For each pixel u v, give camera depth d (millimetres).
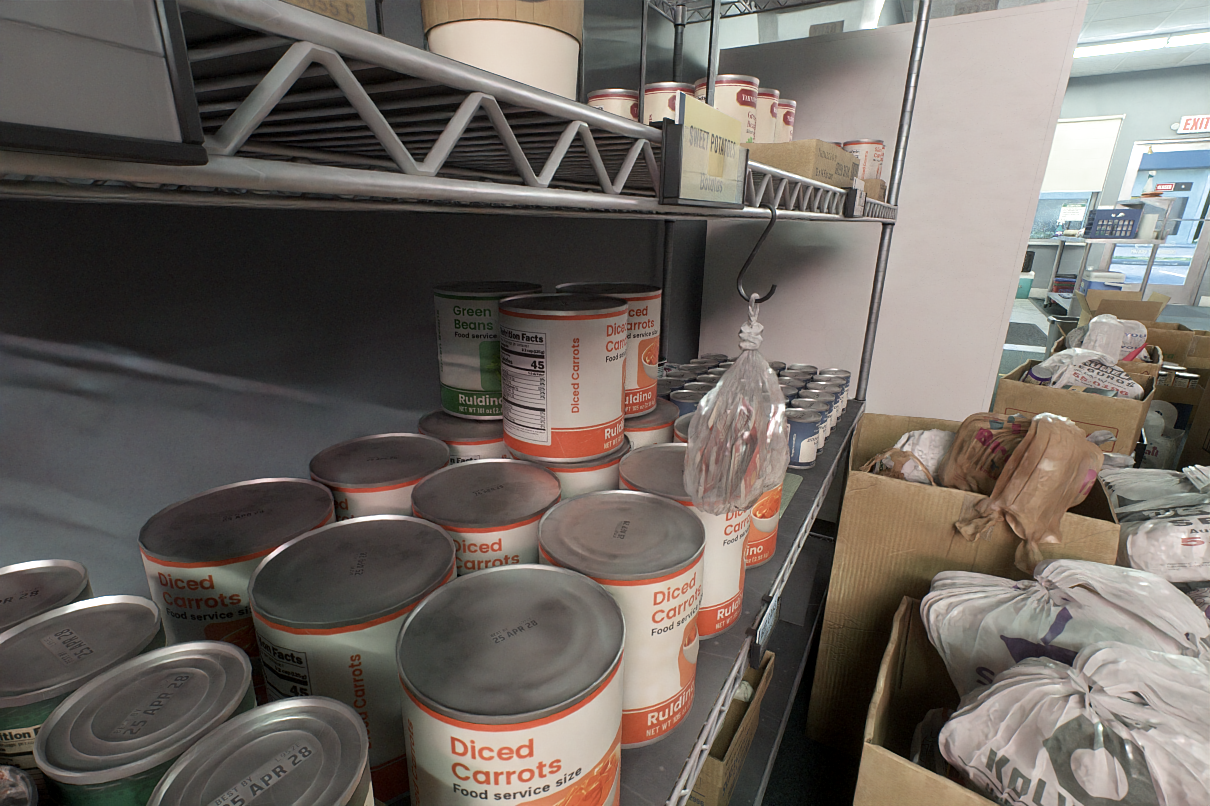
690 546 514
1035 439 894
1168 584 753
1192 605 734
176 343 670
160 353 658
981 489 1007
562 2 259
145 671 288
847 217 730
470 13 250
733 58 1771
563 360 641
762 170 407
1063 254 8441
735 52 1764
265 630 424
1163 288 8099
